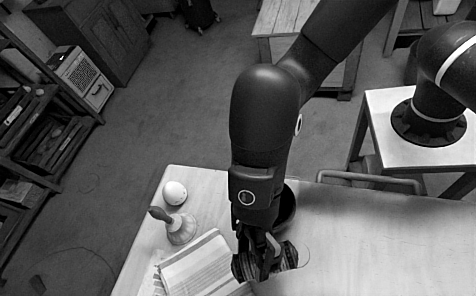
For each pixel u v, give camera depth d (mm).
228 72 2274
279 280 535
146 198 1770
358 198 586
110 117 2330
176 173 744
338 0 347
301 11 1534
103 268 1572
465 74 496
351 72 1579
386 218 550
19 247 1804
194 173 729
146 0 2878
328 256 538
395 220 544
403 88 923
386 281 491
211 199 673
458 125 786
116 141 2143
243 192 327
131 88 2489
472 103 506
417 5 1826
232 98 326
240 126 318
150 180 1844
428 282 476
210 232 598
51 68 1968
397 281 487
